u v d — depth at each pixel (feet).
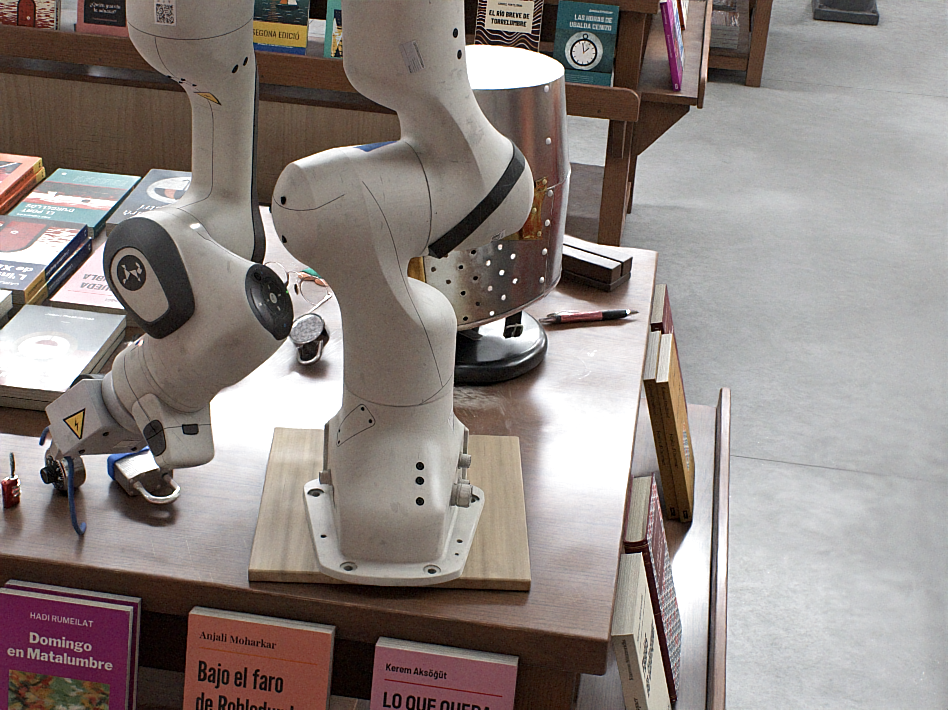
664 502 6.893
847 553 10.387
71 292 6.496
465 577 4.925
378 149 4.662
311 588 4.903
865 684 9.182
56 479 5.259
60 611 4.906
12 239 6.807
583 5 11.768
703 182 16.376
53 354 5.962
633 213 15.500
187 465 4.790
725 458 6.958
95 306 6.403
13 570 4.990
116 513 5.211
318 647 4.838
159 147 14.046
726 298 13.848
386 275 4.676
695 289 13.981
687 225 15.303
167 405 4.736
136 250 4.571
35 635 4.934
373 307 4.754
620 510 5.402
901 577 10.176
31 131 14.172
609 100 11.685
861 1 22.315
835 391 12.410
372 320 4.792
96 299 6.451
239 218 4.886
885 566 10.277
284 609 4.891
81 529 5.059
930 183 16.737
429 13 4.434
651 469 7.134
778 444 11.615
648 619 5.280
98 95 13.908
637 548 5.385
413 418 4.960
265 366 6.182
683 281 14.120
